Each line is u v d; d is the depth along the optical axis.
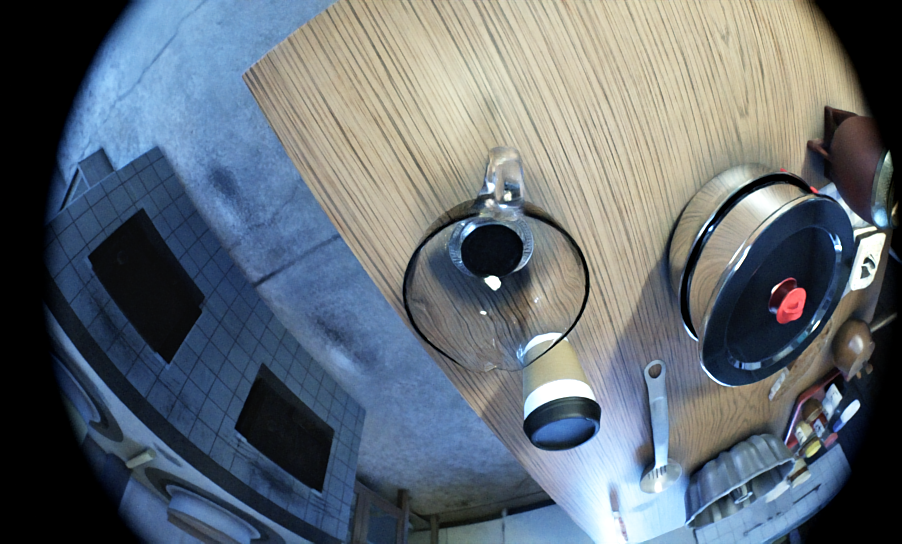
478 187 0.296
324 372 1.381
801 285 0.235
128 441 0.668
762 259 0.214
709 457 0.567
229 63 0.801
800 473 0.641
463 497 1.991
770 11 0.200
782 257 0.220
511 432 0.464
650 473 0.556
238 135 0.916
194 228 0.994
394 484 1.901
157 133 0.873
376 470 1.814
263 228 1.075
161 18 0.674
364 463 1.776
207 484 0.723
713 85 0.246
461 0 0.221
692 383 0.434
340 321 1.267
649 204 0.304
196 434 0.738
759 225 0.208
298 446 1.062
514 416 0.445
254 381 1.080
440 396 1.473
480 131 0.273
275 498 0.877
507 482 1.893
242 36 0.766
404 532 1.719
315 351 1.343
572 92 0.257
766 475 0.563
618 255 0.330
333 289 1.197
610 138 0.275
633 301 0.357
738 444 0.528
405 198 0.299
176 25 0.701
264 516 0.803
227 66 0.804
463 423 1.573
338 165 0.282
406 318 0.361
